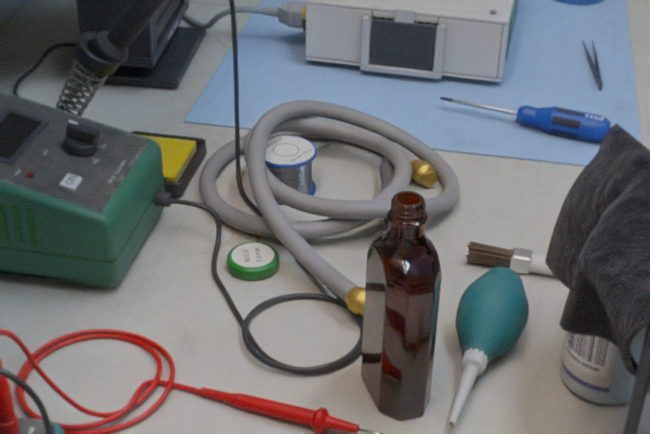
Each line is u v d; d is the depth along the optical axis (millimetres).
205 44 1222
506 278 779
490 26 1104
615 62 1199
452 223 924
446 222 925
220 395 729
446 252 888
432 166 968
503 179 987
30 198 794
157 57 1110
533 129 1064
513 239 906
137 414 723
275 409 714
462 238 905
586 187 701
